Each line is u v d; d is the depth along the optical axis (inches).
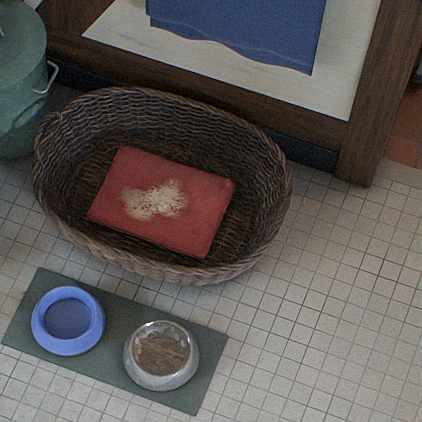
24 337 102.31
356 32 88.56
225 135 105.76
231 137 105.34
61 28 104.35
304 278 104.10
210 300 103.47
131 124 108.65
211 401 99.68
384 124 96.91
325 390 99.82
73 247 105.91
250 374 100.58
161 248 105.32
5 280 104.75
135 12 97.63
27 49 97.80
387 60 89.00
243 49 93.01
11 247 106.07
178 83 105.00
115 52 104.43
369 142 100.25
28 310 103.34
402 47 86.89
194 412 99.16
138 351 101.02
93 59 106.99
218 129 105.37
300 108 100.91
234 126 103.83
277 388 100.00
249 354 101.32
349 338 101.69
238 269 97.94
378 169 108.38
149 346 101.34
